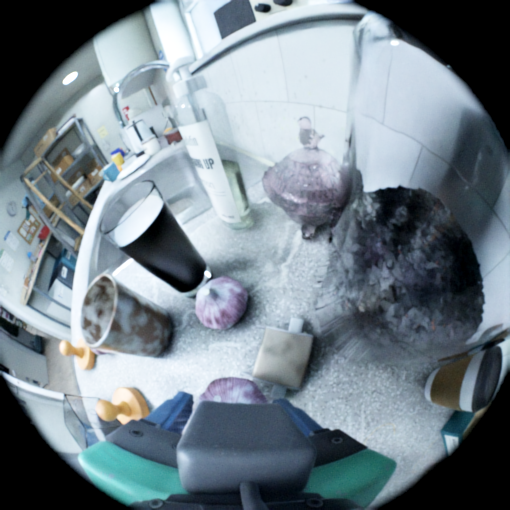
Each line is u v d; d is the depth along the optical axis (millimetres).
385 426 82
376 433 80
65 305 1066
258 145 339
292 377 119
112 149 1798
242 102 263
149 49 237
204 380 153
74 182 1569
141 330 135
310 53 86
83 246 368
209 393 90
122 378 157
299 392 133
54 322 981
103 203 492
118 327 108
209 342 176
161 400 140
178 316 199
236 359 162
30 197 505
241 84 218
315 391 130
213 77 251
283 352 132
